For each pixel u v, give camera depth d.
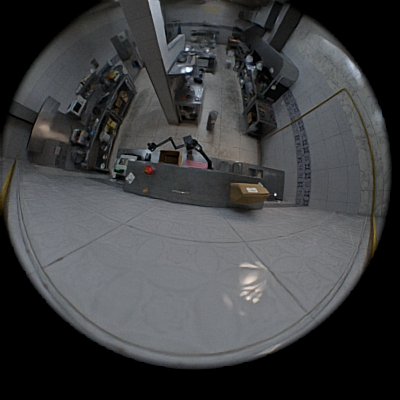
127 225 0.275
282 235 0.278
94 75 1.082
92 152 2.064
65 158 1.177
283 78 0.958
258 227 0.390
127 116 2.550
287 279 0.080
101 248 0.129
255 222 0.461
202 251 0.223
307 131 0.943
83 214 0.213
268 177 1.464
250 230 0.363
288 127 1.390
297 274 0.079
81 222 0.170
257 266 0.148
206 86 2.671
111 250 0.140
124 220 0.302
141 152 1.522
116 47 1.847
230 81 2.726
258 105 1.719
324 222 0.272
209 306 0.066
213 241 0.280
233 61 2.926
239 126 2.531
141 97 2.623
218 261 0.183
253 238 0.291
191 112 1.945
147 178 0.789
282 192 1.479
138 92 2.652
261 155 2.431
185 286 0.106
